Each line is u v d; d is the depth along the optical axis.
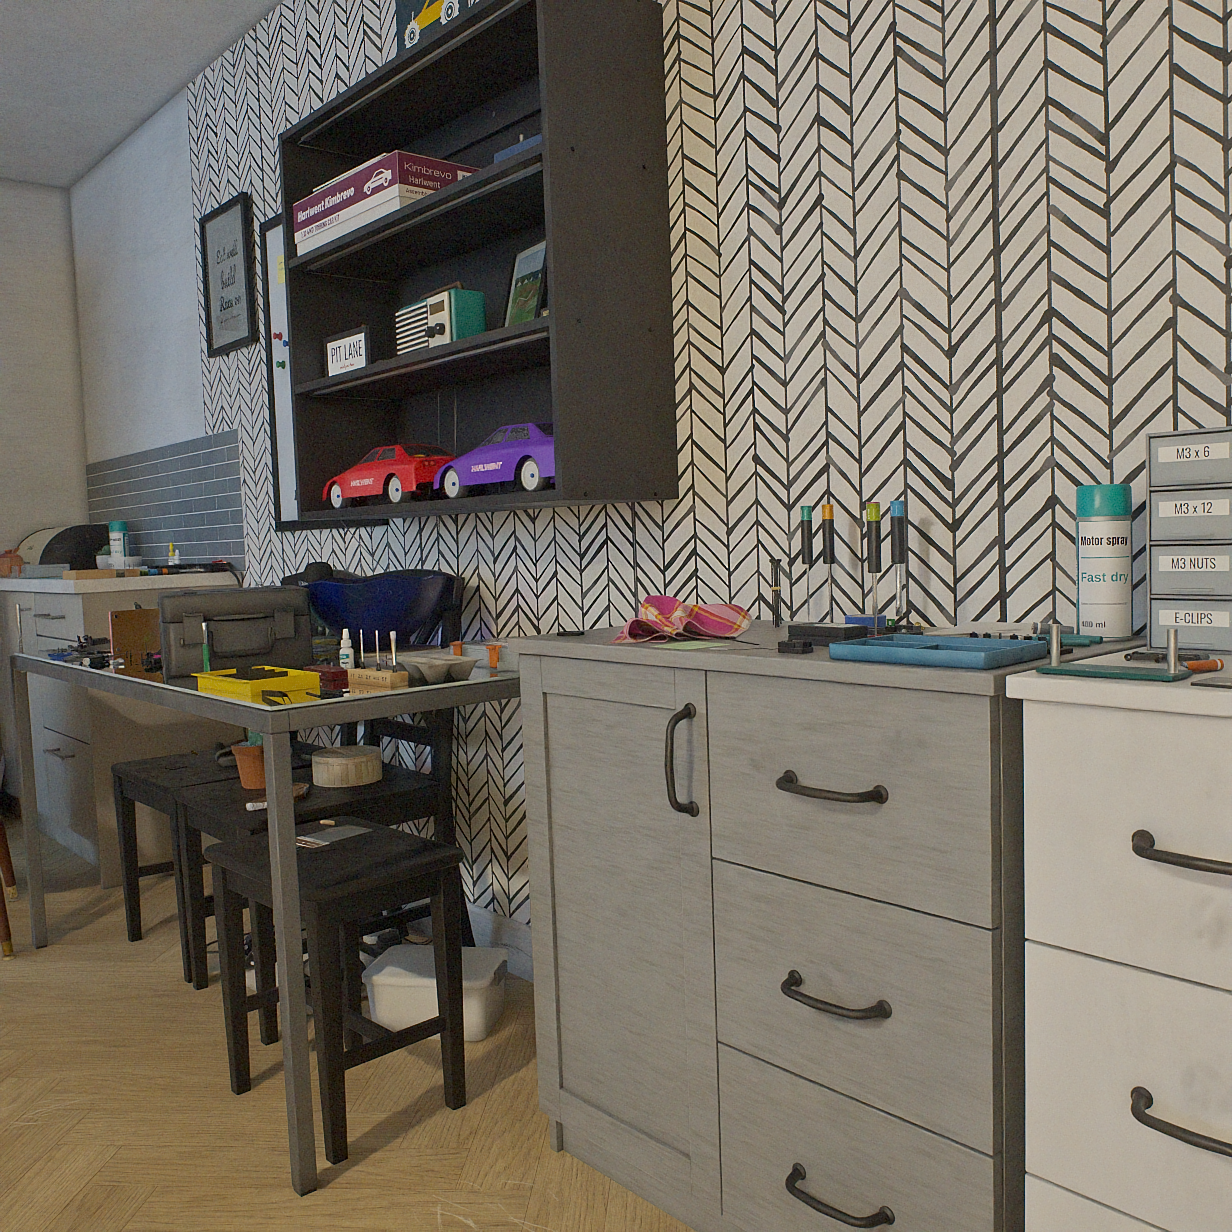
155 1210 1.660
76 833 3.436
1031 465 1.532
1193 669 1.063
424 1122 1.894
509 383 2.393
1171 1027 1.014
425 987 2.194
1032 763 1.099
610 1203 1.643
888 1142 1.266
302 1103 1.679
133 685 2.070
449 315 2.210
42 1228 1.620
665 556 2.085
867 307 1.712
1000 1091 1.172
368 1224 1.611
